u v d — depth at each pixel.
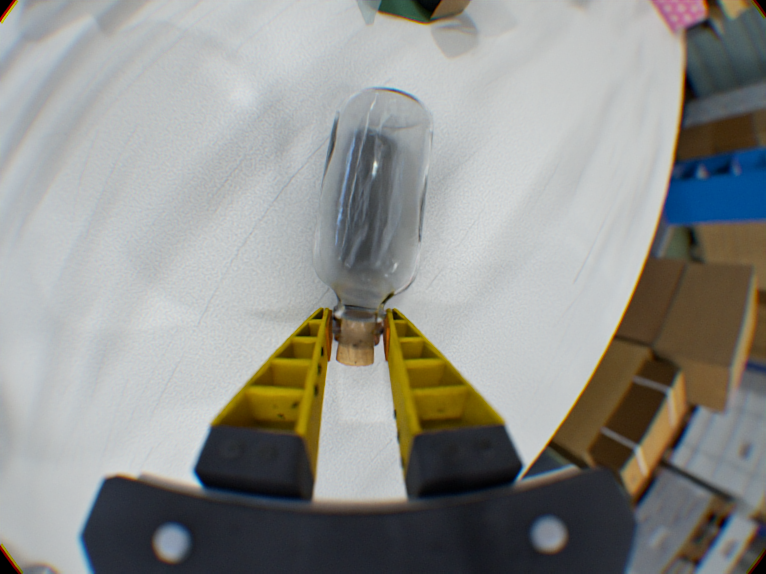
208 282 0.111
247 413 0.067
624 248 0.181
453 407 0.074
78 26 0.069
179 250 0.107
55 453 0.085
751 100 0.973
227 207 0.111
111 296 0.098
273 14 0.105
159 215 0.103
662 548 1.287
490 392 0.153
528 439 0.167
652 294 1.129
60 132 0.079
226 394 0.116
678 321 0.909
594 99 0.166
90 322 0.095
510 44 0.142
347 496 0.136
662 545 1.310
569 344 0.169
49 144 0.078
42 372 0.085
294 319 0.122
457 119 0.136
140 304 0.103
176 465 0.110
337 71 0.118
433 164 0.134
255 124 0.111
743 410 1.494
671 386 0.770
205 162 0.106
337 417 0.131
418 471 0.051
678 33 0.252
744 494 0.959
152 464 0.106
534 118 0.149
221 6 0.096
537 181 0.152
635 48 0.190
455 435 0.057
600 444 0.863
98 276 0.095
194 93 0.101
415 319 0.137
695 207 1.292
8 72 0.054
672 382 0.776
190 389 0.111
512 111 0.145
